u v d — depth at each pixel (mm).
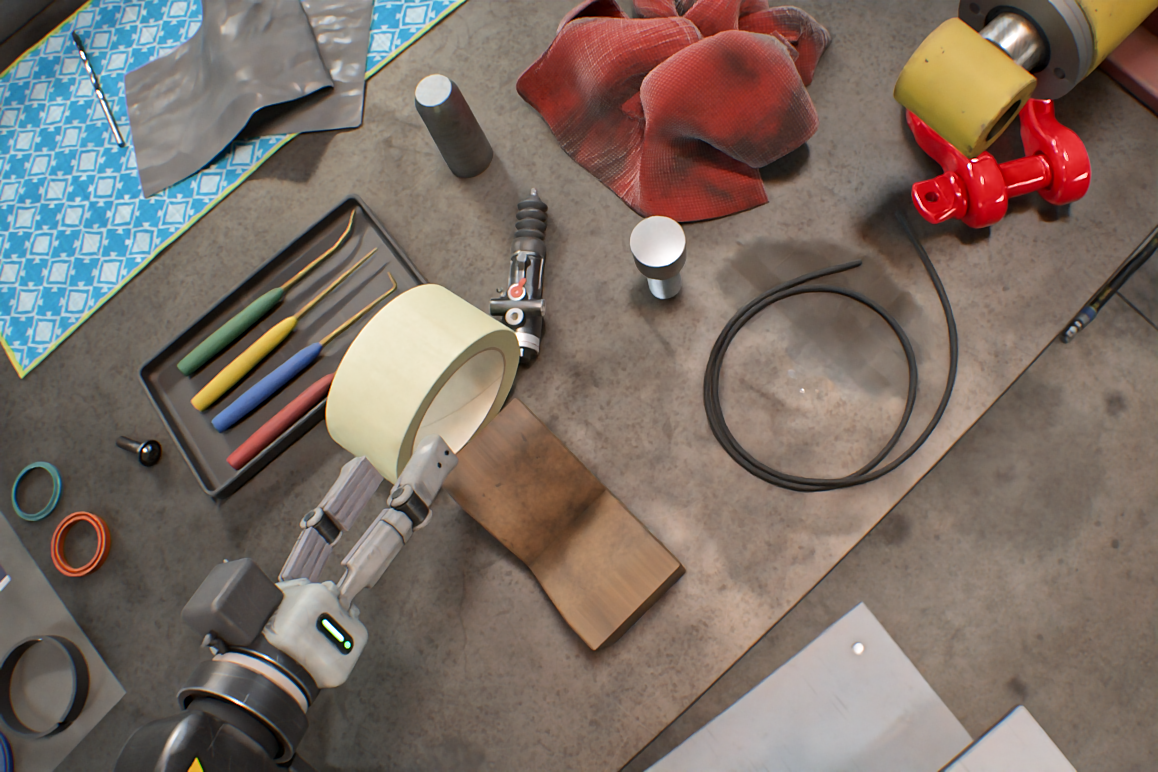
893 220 526
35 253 583
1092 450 1304
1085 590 1247
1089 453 1303
